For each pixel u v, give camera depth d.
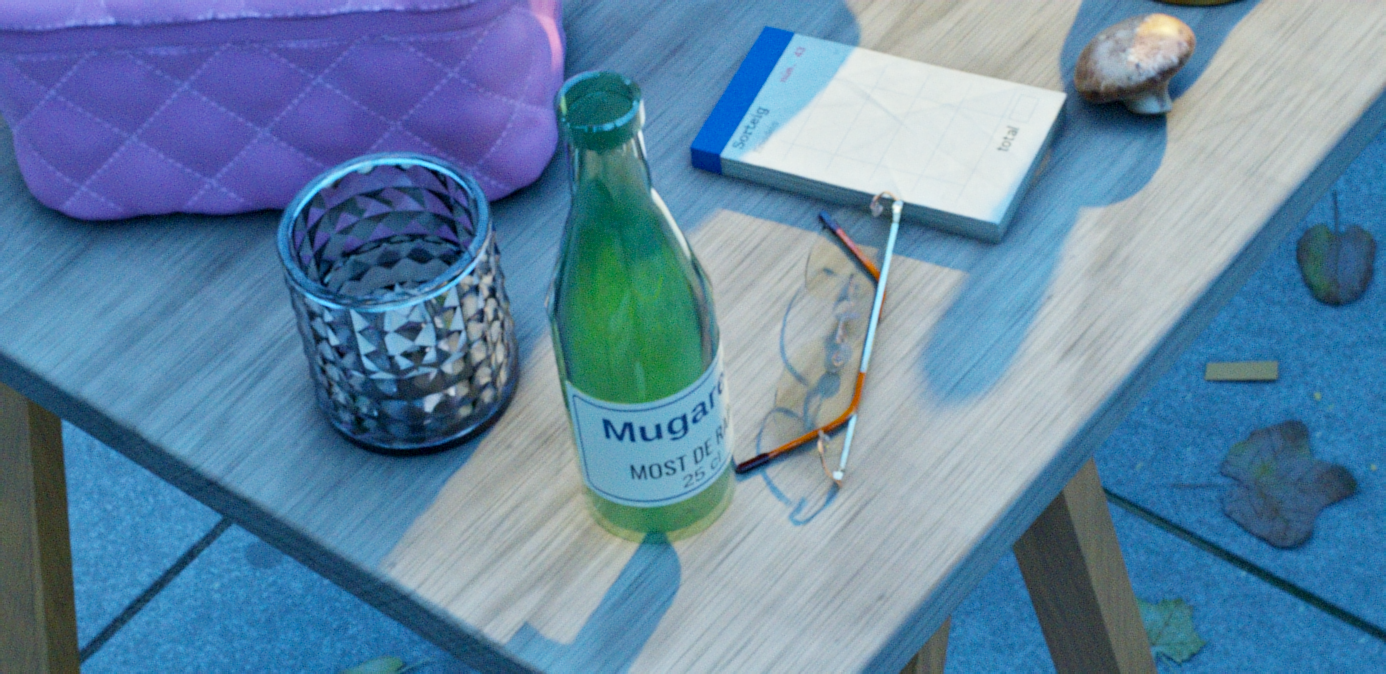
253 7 1.246
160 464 1.270
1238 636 2.084
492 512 1.219
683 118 1.351
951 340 1.253
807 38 1.359
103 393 1.280
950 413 1.229
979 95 1.325
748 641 1.167
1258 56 1.340
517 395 1.257
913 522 1.196
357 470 1.240
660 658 1.166
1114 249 1.276
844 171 1.305
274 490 1.238
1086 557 1.440
